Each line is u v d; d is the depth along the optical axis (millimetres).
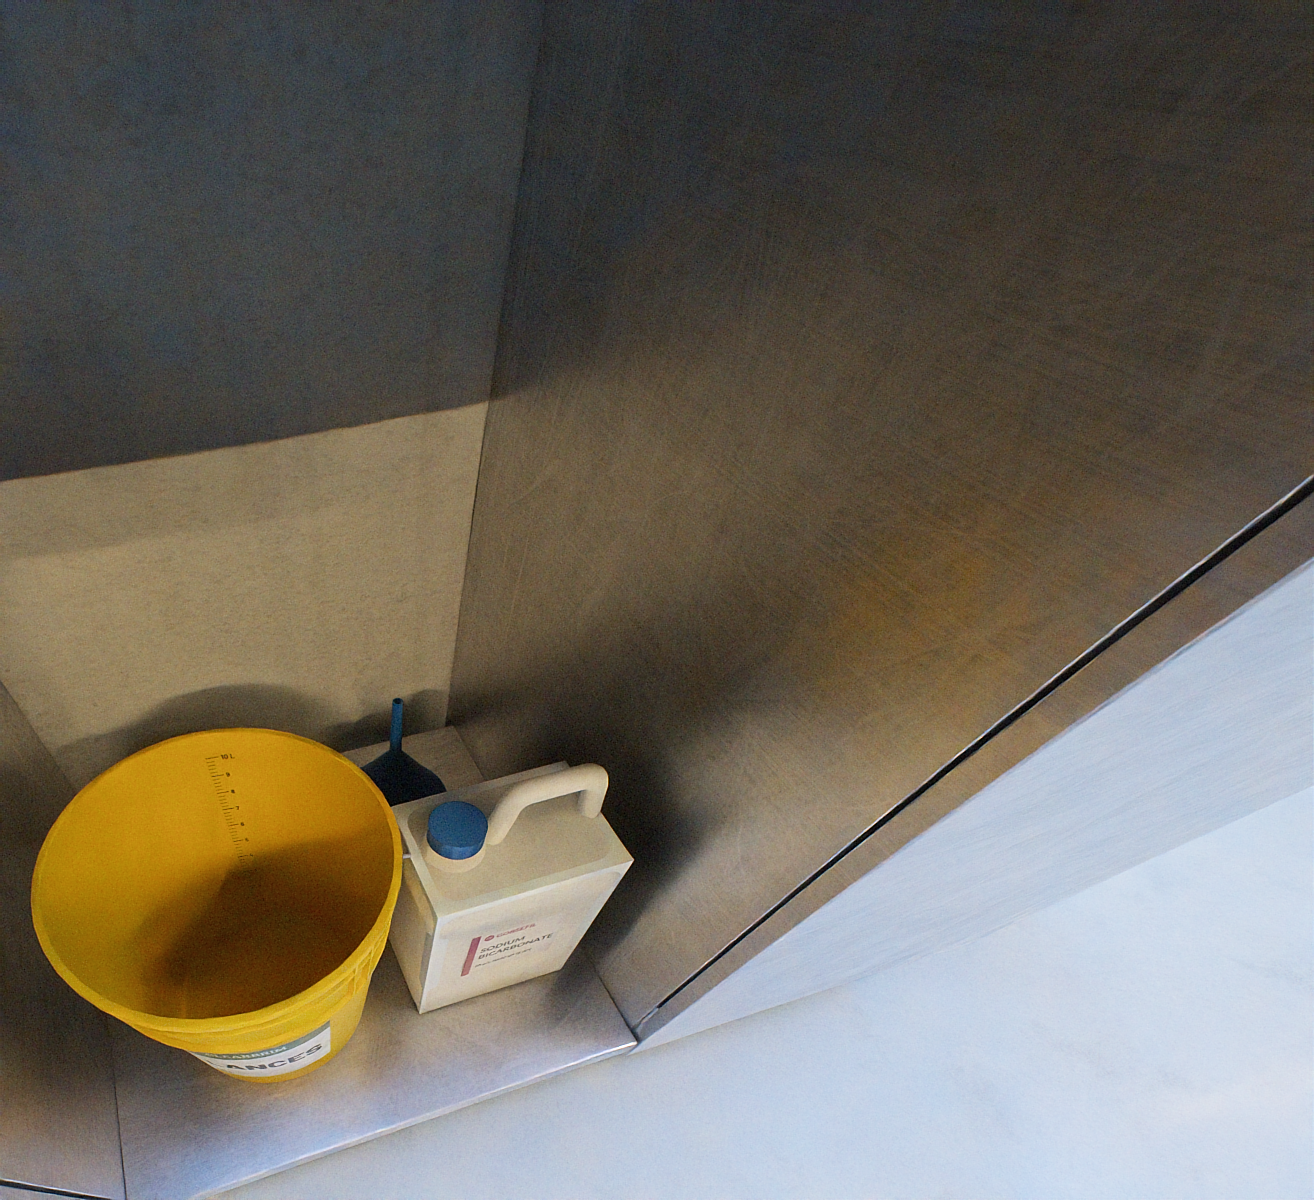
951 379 254
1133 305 212
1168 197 203
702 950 482
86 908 472
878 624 298
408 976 613
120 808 490
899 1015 816
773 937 413
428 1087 596
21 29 357
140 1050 622
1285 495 195
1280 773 426
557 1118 754
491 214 467
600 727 528
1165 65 201
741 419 337
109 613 613
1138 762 311
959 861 373
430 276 482
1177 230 203
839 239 279
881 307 270
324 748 476
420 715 865
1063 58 217
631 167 367
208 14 370
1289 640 238
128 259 428
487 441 579
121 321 450
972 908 526
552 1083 776
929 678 284
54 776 713
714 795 424
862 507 292
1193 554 211
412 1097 592
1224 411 201
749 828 403
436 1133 747
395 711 647
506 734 706
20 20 355
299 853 602
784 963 482
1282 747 369
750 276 317
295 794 534
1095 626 233
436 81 412
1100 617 232
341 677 766
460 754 828
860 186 269
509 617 626
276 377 501
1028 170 227
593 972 657
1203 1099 759
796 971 531
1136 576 222
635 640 458
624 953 593
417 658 779
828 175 279
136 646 650
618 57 362
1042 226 226
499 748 735
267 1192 717
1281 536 198
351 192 436
